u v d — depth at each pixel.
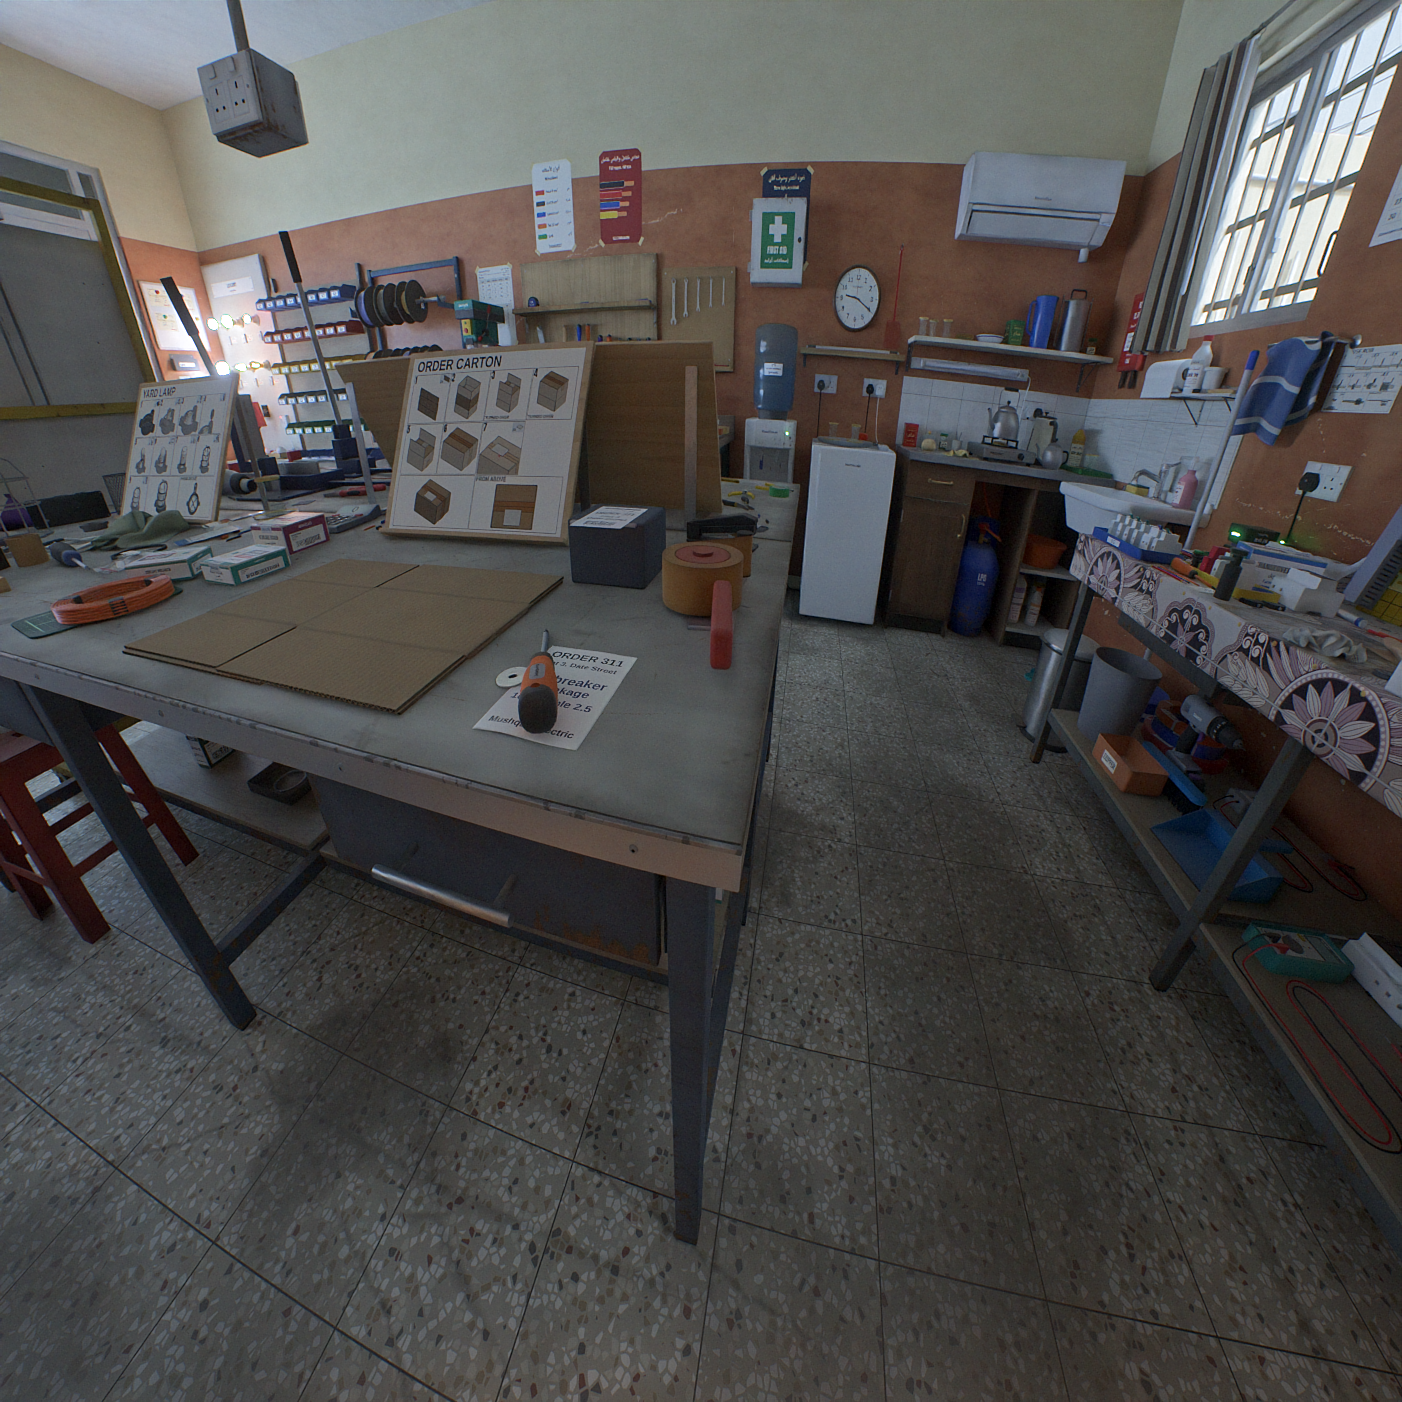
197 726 0.406
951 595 2.701
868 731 2.000
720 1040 0.839
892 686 2.317
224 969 0.896
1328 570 1.090
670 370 0.856
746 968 1.157
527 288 2.983
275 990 1.021
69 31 2.261
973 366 2.558
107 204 2.848
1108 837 1.503
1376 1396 0.541
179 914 0.808
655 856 0.314
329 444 3.764
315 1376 0.578
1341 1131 0.638
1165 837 1.178
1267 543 1.313
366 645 0.491
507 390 0.853
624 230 2.759
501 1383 0.595
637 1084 0.938
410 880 0.422
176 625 0.529
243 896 1.215
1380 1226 0.568
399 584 0.651
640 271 2.808
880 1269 0.707
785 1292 0.687
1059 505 2.753
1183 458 1.687
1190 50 1.772
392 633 0.517
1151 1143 0.820
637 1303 0.674
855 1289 0.688
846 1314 0.665
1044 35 1.980
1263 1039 0.786
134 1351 0.568
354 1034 0.965
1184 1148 0.808
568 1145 0.843
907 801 1.655
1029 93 2.079
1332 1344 0.586
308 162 2.963
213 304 3.504
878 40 2.145
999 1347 0.625
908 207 2.397
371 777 0.361
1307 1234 0.689
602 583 0.669
